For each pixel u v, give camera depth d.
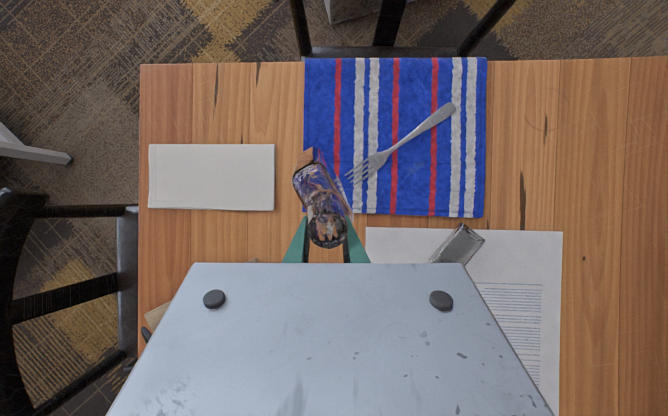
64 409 1.291
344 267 0.093
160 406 0.059
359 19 1.183
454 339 0.070
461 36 1.161
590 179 0.442
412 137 0.443
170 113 0.478
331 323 0.075
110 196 1.260
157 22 1.232
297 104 0.466
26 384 1.299
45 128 1.270
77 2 1.250
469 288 0.084
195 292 0.085
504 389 0.060
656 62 0.434
